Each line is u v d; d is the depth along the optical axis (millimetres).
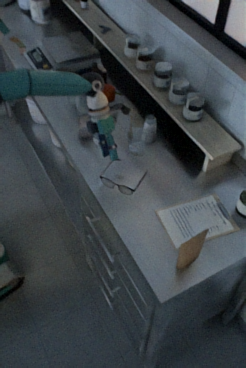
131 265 1181
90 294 1926
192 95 1368
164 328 1282
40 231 2156
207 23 1411
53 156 2337
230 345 1803
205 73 1402
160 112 1587
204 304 1516
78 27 2026
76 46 1748
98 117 1121
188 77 1508
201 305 1502
